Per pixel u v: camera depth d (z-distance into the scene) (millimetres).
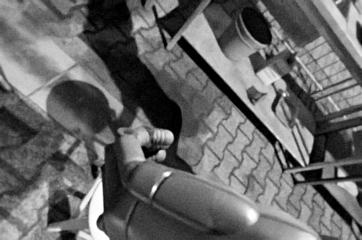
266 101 1637
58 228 799
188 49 1646
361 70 1036
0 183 850
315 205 1909
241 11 1408
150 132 156
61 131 1022
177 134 1360
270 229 89
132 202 107
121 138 134
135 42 1401
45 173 935
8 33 1029
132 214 105
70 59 1143
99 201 609
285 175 1813
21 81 994
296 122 1777
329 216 1972
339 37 972
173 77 1483
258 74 1647
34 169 919
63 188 953
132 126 1219
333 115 1838
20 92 982
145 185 102
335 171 1834
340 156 1965
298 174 1915
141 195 103
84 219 670
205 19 1541
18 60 1016
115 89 1234
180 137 1365
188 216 95
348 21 1032
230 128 1630
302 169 1674
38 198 897
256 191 1576
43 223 882
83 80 1148
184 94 1489
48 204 910
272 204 1627
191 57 1640
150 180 102
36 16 1123
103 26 1312
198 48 1406
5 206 839
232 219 91
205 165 1403
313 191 1958
